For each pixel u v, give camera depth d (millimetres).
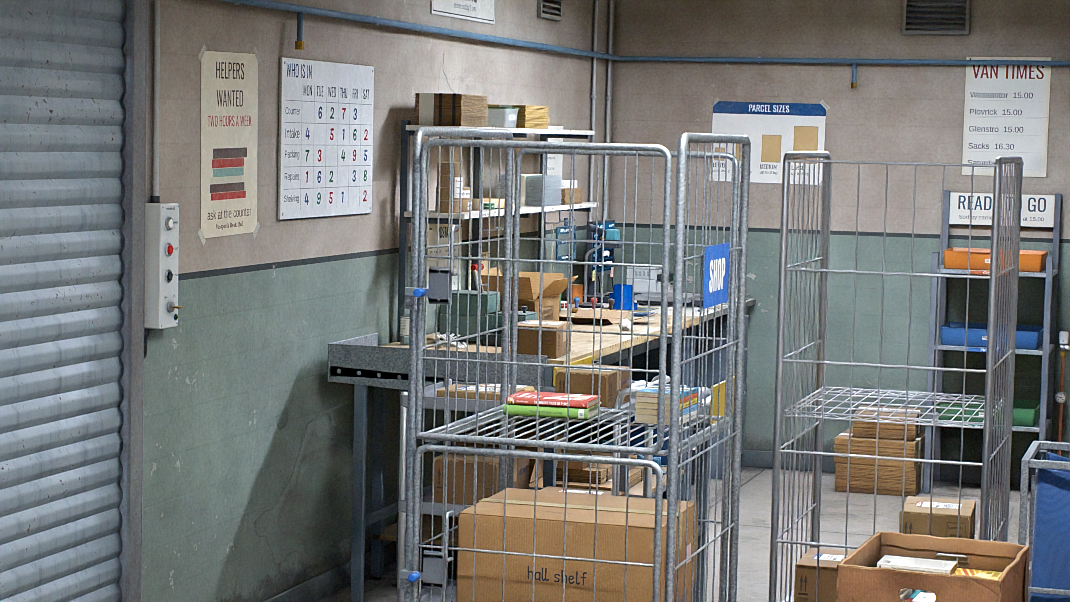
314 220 7686
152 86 6473
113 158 6157
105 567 6230
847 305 11084
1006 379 7342
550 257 10453
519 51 9841
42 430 5856
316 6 7615
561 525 5544
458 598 5640
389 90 8322
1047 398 10757
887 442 10485
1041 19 10688
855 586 5252
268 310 7345
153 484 6599
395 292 8483
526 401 5866
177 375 6718
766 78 11133
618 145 5224
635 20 11326
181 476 6778
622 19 11348
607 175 11282
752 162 11184
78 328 6004
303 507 7711
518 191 6125
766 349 11231
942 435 10980
